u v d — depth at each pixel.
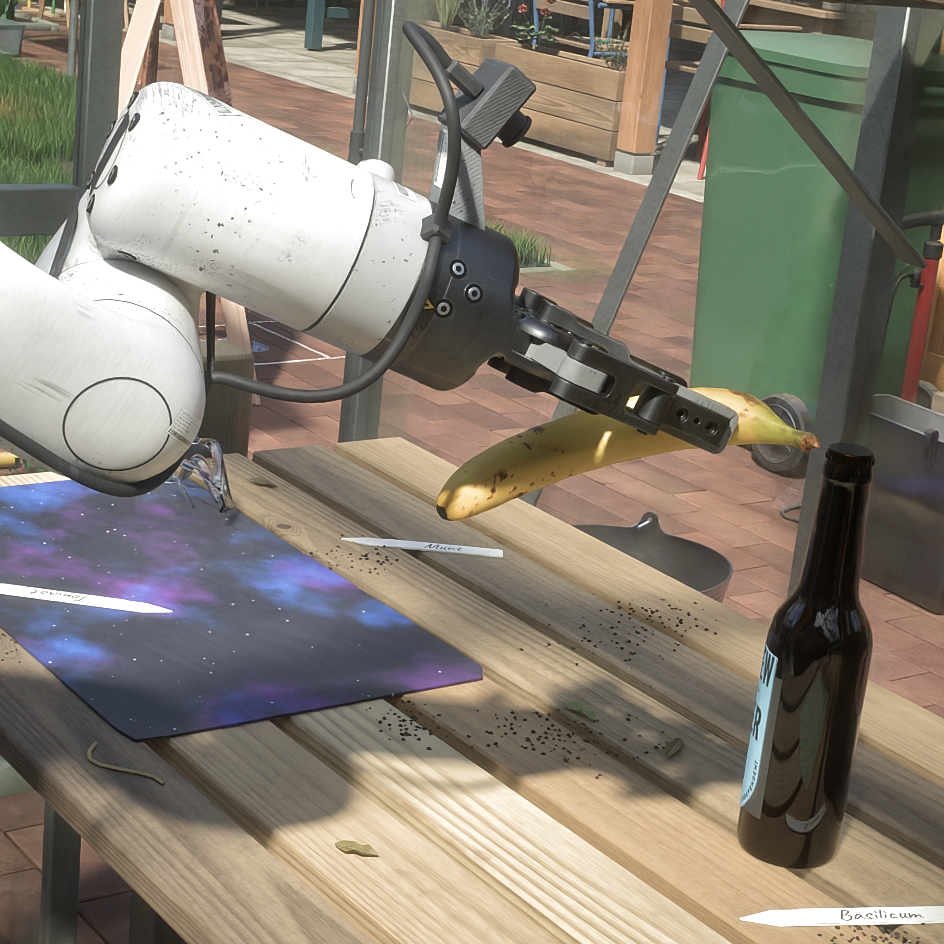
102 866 2.625
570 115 9.056
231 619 1.336
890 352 4.760
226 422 1.931
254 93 10.066
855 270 1.383
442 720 1.224
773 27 8.837
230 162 0.827
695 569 3.413
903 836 1.143
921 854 1.133
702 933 1.011
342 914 1.019
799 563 1.453
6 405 0.798
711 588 3.200
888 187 1.362
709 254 4.811
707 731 1.248
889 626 3.775
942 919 1.046
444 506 0.956
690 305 6.324
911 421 4.048
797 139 4.522
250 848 1.047
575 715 1.251
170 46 11.694
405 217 0.863
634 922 1.015
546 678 1.302
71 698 1.199
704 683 1.321
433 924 0.993
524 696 1.286
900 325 4.748
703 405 0.922
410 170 8.270
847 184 1.273
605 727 1.238
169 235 0.829
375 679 1.267
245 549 1.466
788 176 4.561
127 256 0.846
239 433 1.943
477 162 0.879
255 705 1.211
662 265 6.893
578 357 0.860
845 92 4.404
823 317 4.596
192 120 0.825
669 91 12.090
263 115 9.368
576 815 1.123
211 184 0.824
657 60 8.660
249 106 9.604
